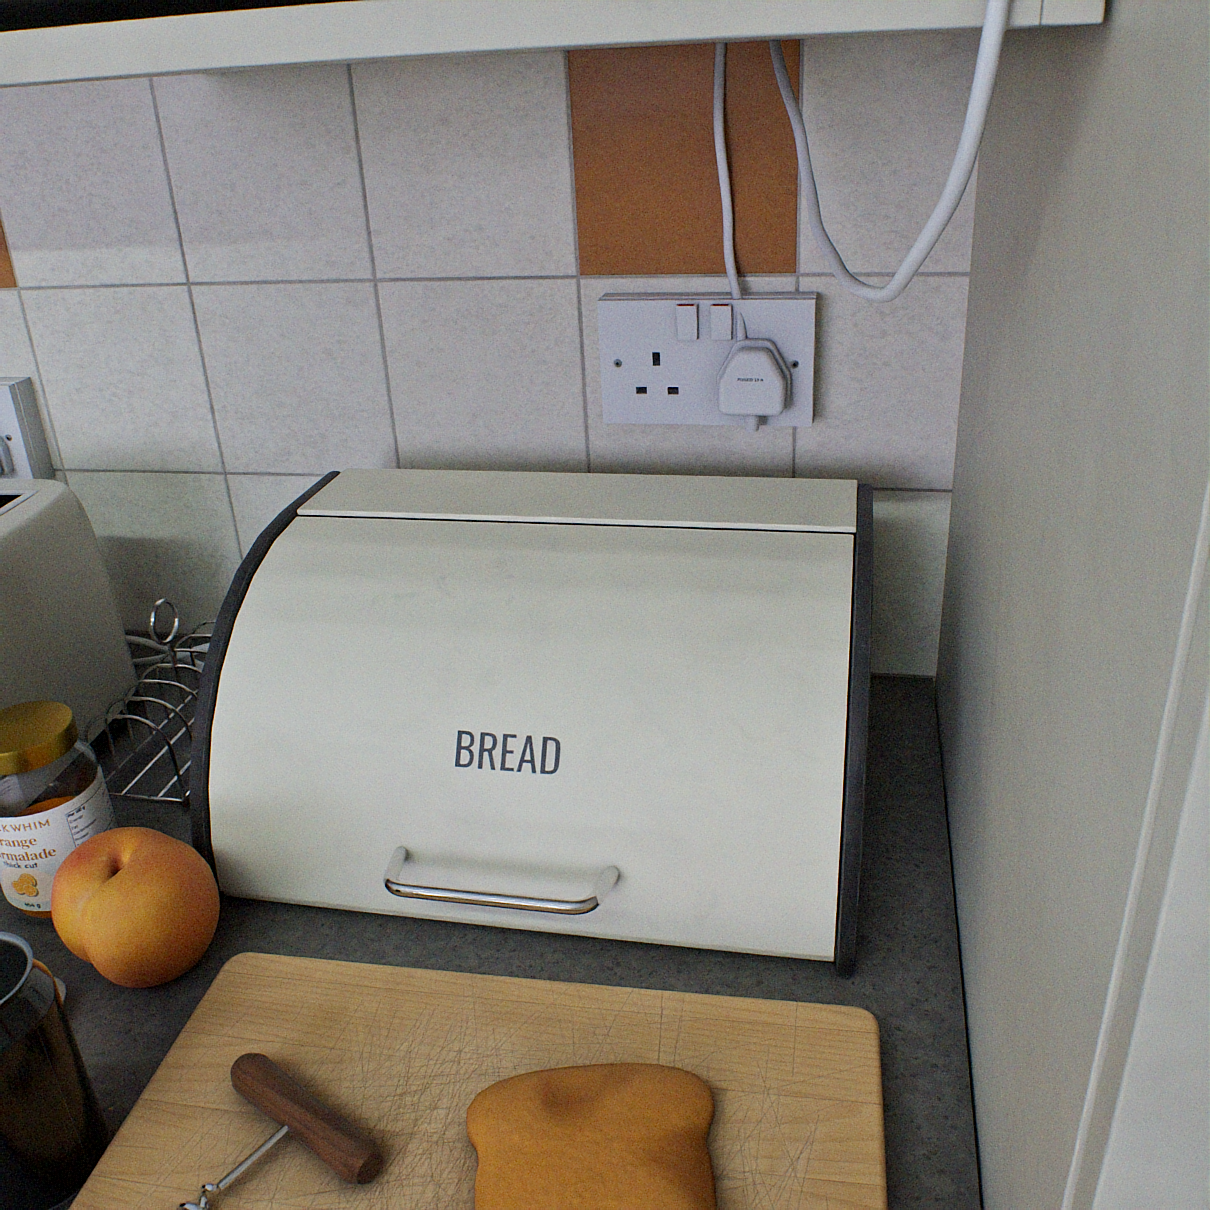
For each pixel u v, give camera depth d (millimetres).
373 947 645
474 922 653
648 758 612
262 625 680
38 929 669
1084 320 368
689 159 756
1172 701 256
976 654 625
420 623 663
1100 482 336
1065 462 392
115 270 874
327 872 657
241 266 852
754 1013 558
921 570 848
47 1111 477
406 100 776
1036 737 424
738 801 601
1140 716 279
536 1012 566
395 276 832
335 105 787
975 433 679
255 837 661
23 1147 472
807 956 615
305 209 823
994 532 573
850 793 586
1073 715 359
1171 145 270
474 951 638
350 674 656
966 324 759
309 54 389
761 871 601
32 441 937
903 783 761
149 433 931
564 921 634
